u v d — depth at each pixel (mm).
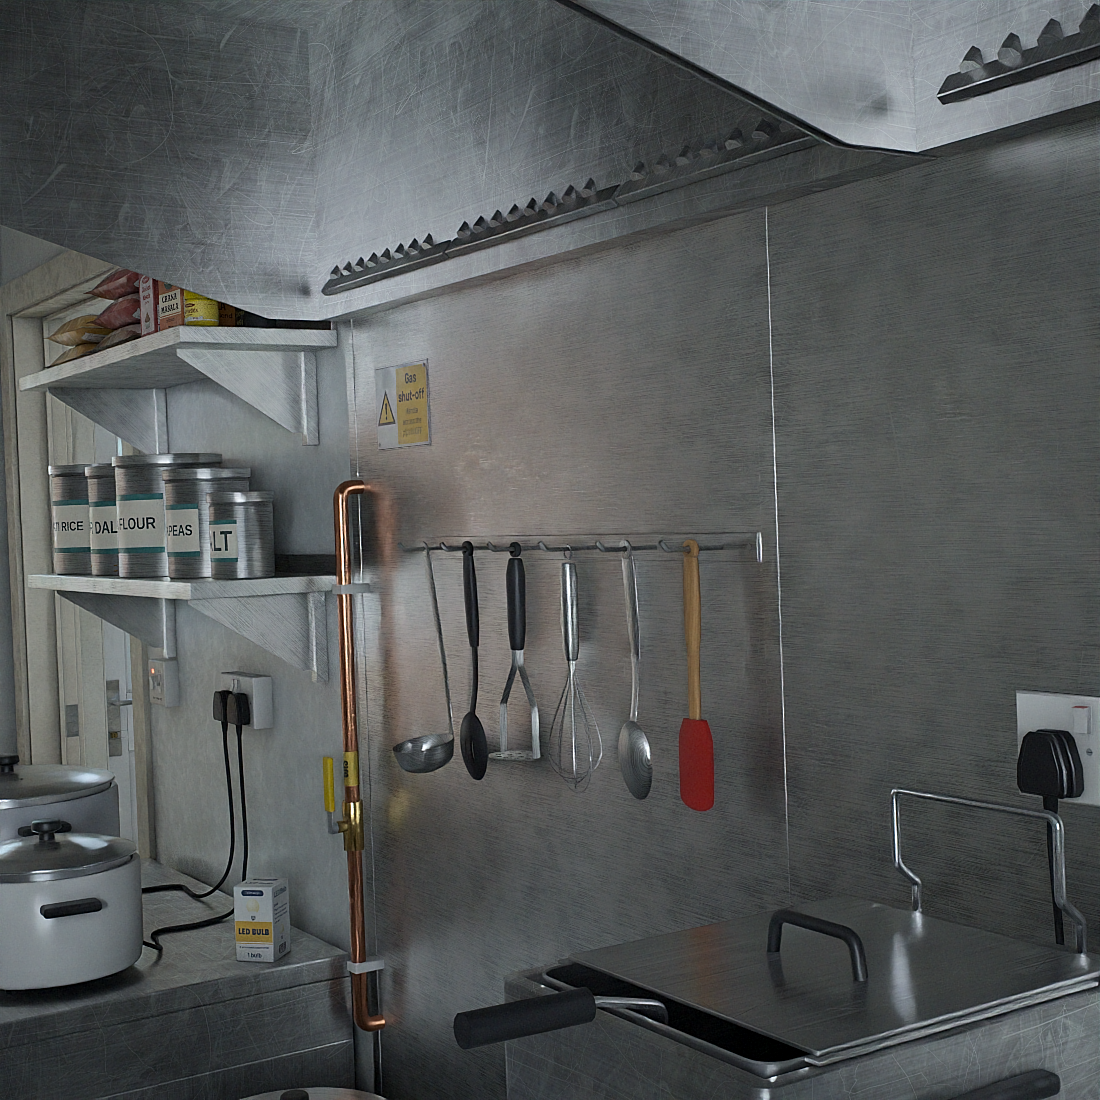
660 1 1229
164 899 2812
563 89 1825
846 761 1540
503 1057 2108
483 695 2113
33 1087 2166
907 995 1040
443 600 2193
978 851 1405
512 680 1963
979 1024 1003
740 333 1645
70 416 4053
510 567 1938
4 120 2145
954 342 1404
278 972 2358
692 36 1246
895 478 1470
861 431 1504
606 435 1852
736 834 1684
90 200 2207
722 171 1583
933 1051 976
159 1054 2260
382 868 2383
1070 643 1313
